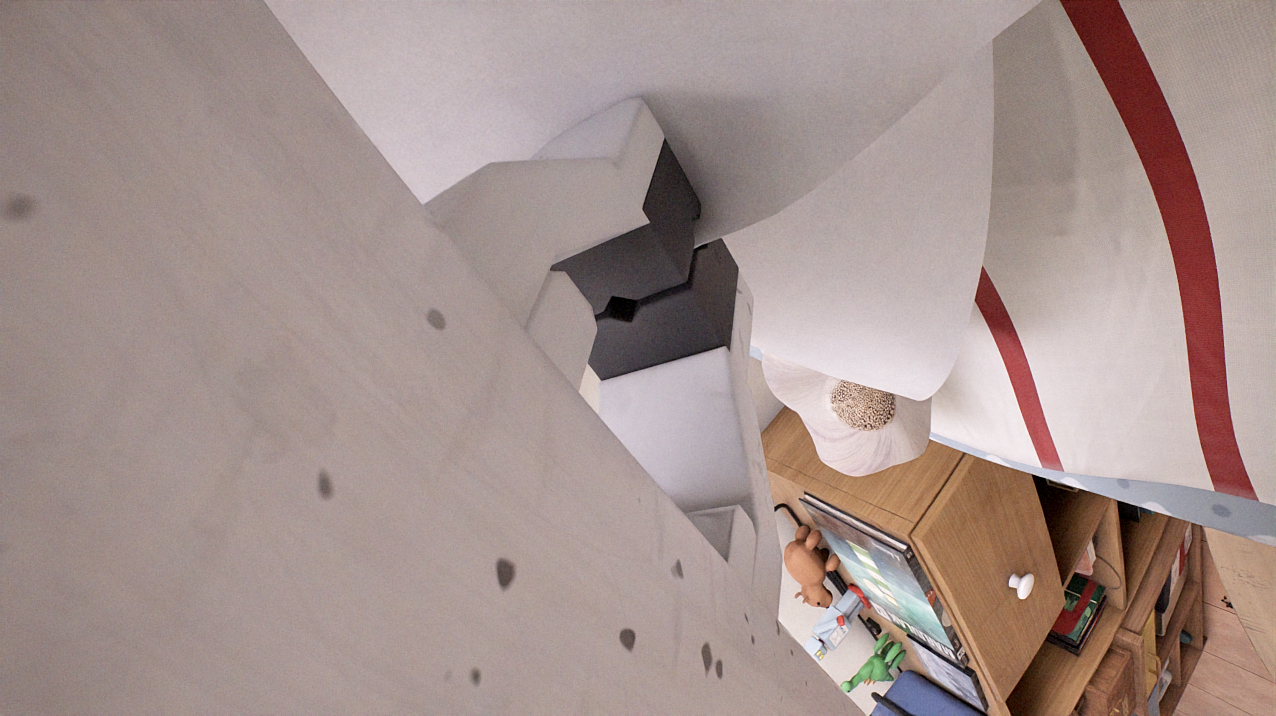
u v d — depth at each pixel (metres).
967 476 0.542
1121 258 0.114
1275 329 0.086
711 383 0.069
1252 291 0.085
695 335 0.069
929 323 0.115
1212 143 0.077
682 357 0.072
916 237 0.103
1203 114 0.075
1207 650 1.303
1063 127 0.106
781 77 0.060
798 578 0.766
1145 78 0.080
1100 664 0.952
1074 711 0.953
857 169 0.095
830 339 0.122
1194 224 0.089
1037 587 0.643
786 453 0.759
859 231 0.101
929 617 0.612
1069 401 0.162
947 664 0.695
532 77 0.065
